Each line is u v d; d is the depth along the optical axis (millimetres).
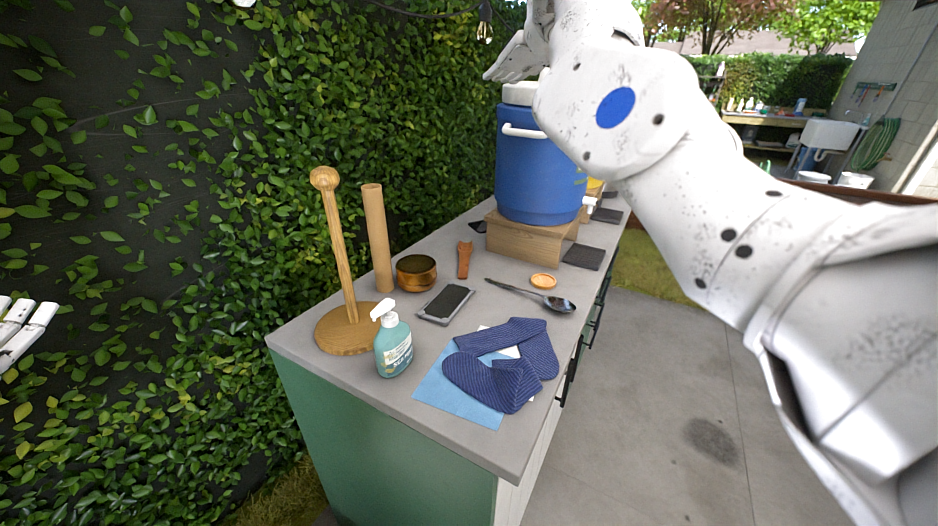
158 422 912
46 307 421
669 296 2428
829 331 150
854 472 153
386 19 1234
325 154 1154
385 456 696
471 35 1604
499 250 1076
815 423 165
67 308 689
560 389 1131
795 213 170
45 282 672
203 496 1079
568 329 778
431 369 663
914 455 135
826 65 5890
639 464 1399
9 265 617
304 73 1020
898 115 4149
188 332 921
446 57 1487
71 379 740
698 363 1897
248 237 940
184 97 788
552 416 1124
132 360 827
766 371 180
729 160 203
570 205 950
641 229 3359
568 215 980
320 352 695
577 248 1128
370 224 786
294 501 1226
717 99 6698
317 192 1109
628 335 2083
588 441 1479
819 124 4902
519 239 1023
